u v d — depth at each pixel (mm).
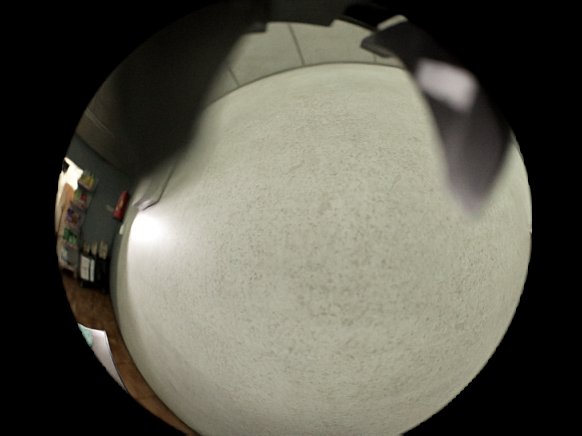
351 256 160
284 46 455
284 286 170
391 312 121
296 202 208
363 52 404
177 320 196
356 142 218
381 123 221
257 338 152
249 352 145
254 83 719
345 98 291
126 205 972
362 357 108
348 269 156
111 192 1199
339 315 139
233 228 226
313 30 292
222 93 834
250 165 271
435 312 96
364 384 86
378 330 117
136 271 331
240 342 154
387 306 125
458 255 106
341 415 59
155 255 293
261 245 200
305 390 102
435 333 82
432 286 111
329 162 217
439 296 101
